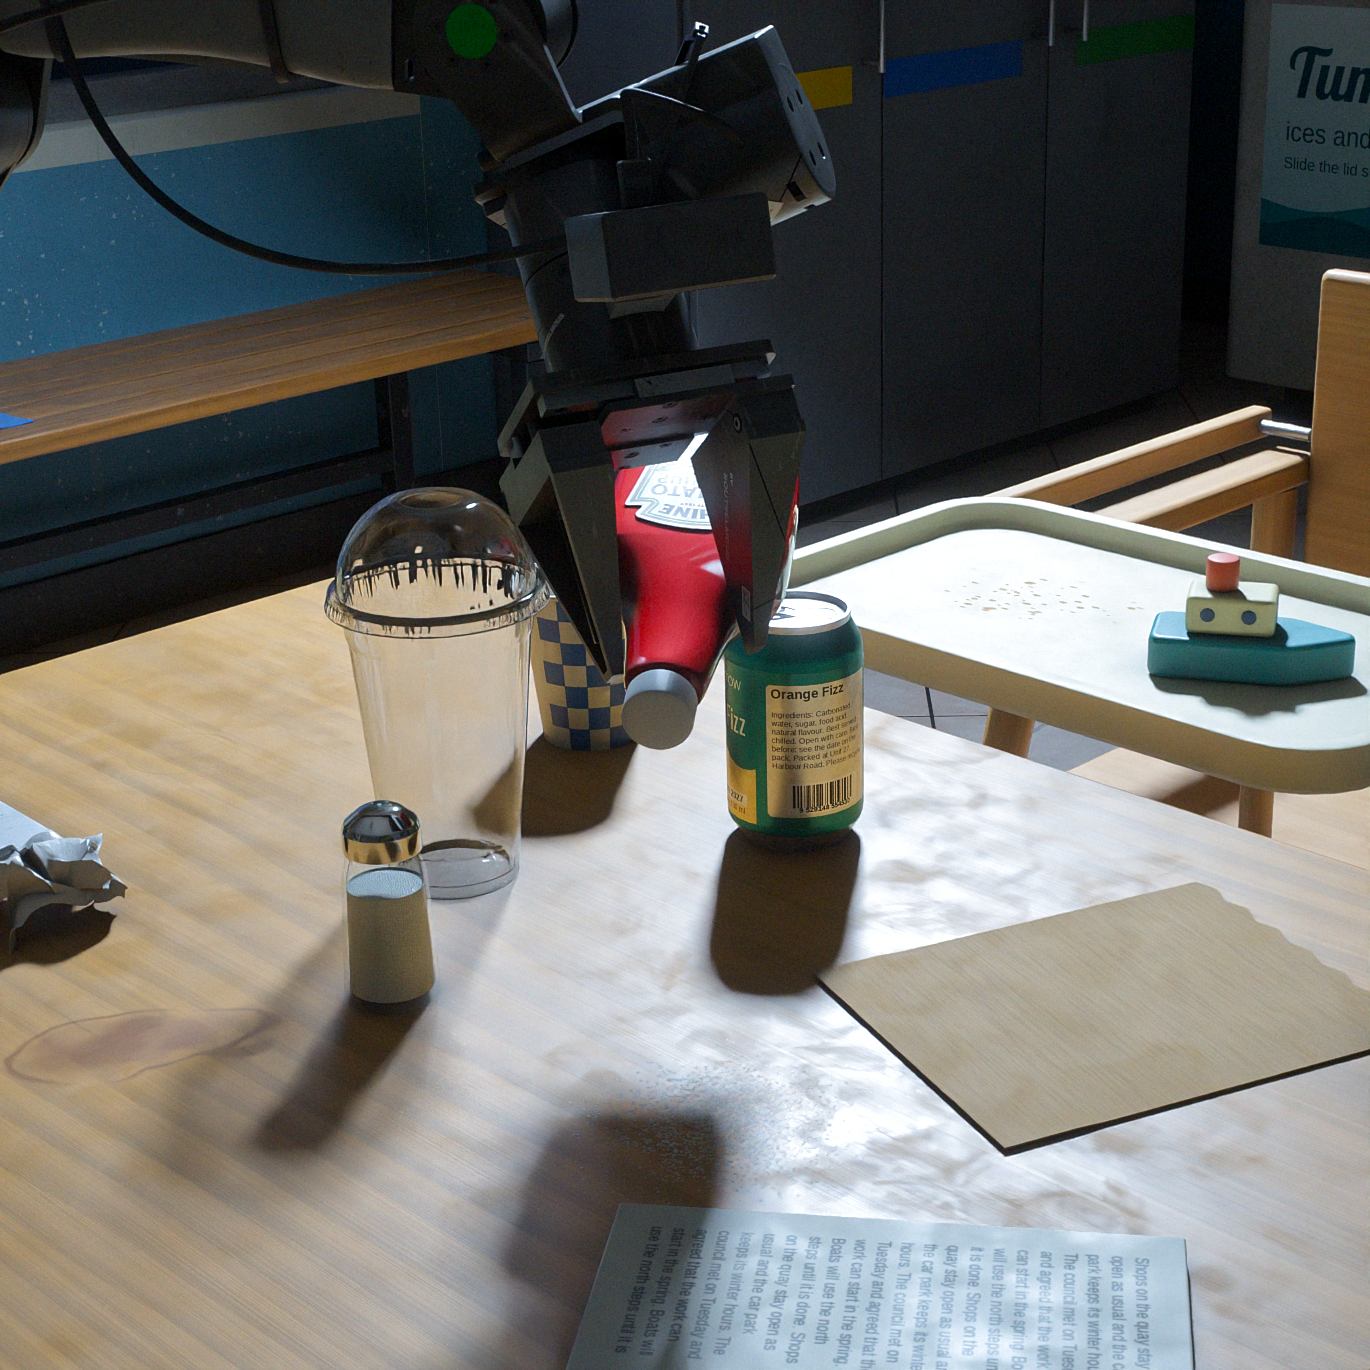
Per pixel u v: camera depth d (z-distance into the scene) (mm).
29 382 3387
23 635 3693
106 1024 1038
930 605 1469
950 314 4266
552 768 1288
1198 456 1780
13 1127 961
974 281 4290
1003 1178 908
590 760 1297
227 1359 817
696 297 3829
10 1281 863
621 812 1232
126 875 1177
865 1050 1000
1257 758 1218
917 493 4354
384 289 3918
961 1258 847
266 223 3836
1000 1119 943
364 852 1017
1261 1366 799
